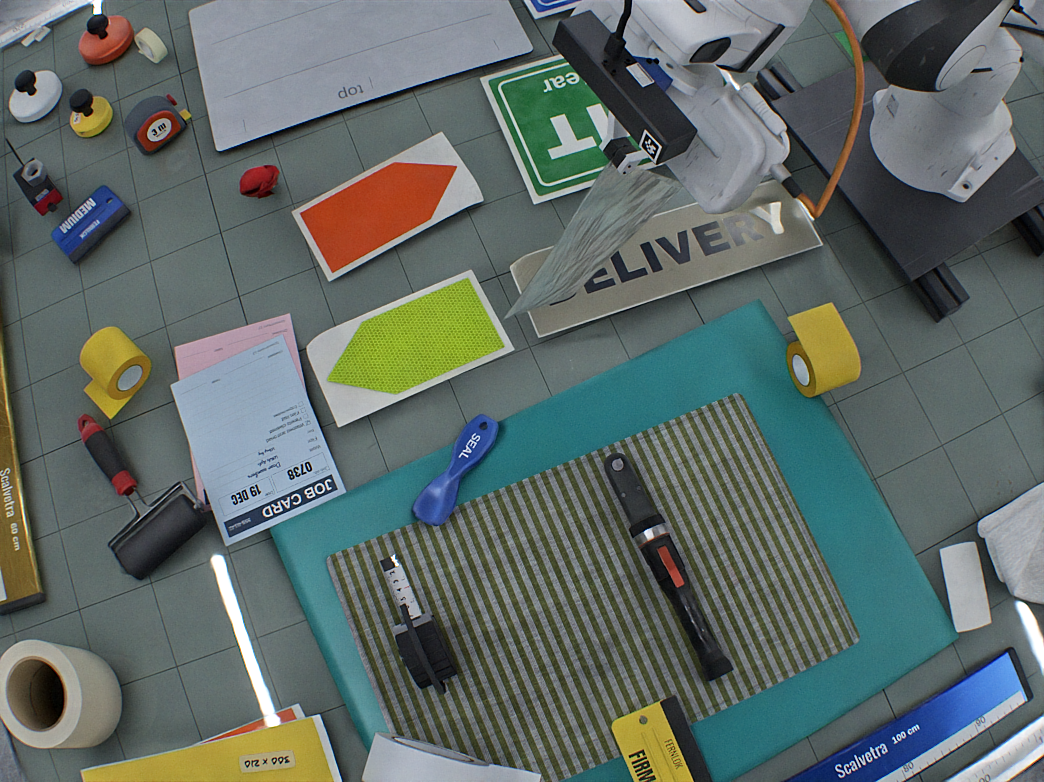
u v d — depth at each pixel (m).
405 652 0.819
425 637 0.825
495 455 0.963
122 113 1.155
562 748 0.850
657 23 0.532
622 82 0.577
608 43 0.575
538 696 0.869
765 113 0.592
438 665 0.821
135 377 0.983
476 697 0.869
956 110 0.899
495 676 0.877
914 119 0.959
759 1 0.531
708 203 0.639
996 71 0.828
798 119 1.065
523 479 0.950
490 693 0.870
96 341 0.946
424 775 0.738
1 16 2.442
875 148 1.044
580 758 0.846
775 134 0.594
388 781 0.741
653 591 0.906
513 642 0.889
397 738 0.811
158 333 1.031
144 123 1.058
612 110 0.593
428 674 0.801
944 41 0.516
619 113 0.588
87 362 0.946
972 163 0.995
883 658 0.876
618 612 0.899
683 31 0.527
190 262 1.065
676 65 0.615
